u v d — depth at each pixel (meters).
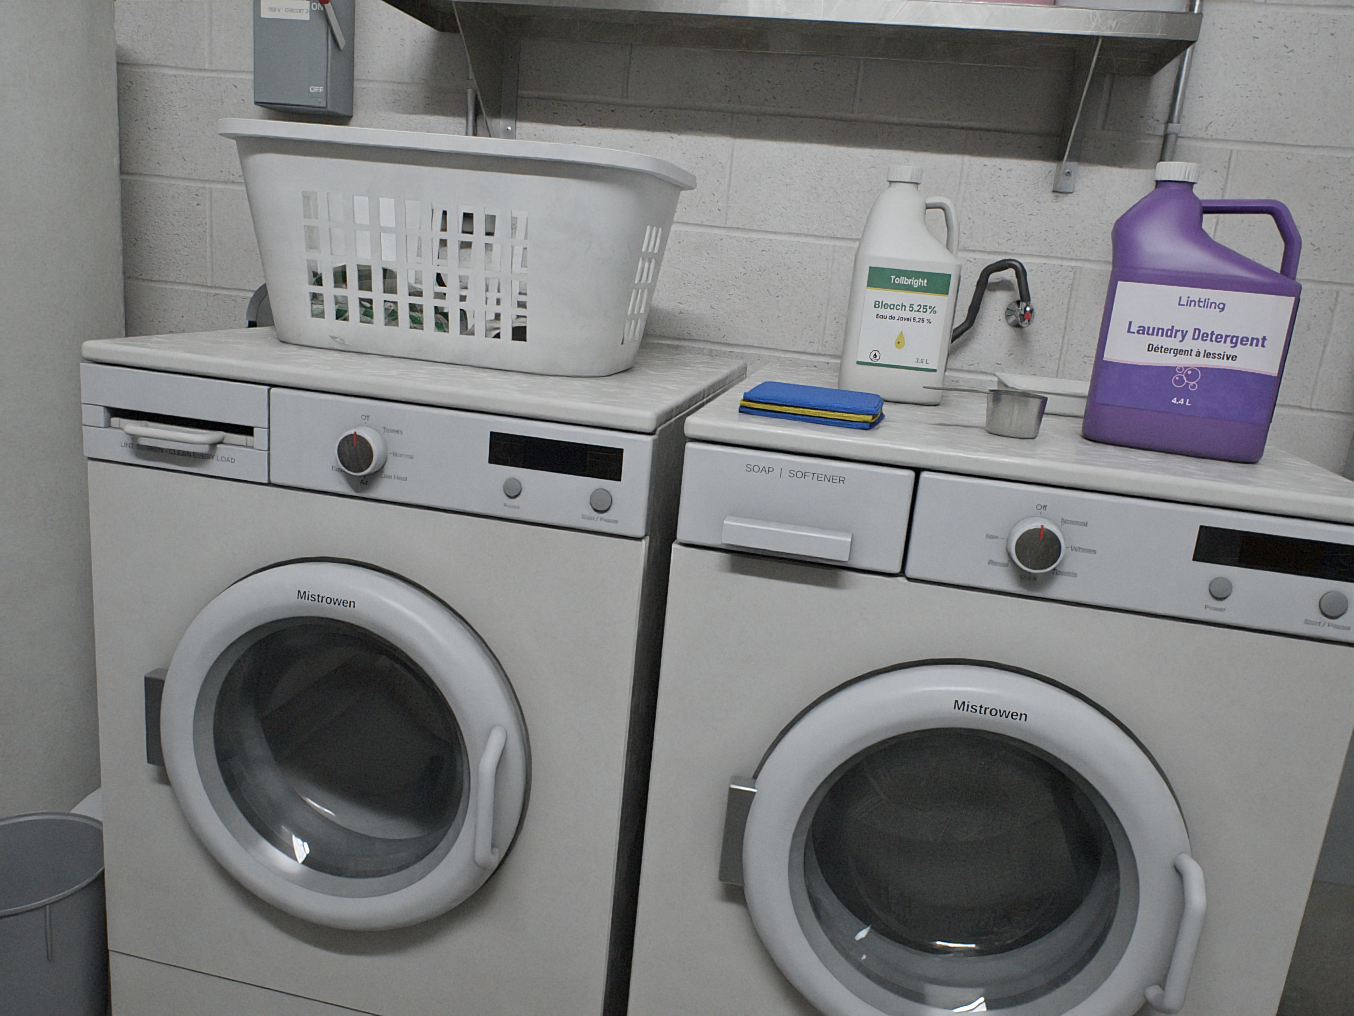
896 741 1.072
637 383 1.295
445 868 1.200
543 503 1.118
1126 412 1.137
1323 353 1.655
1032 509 1.014
